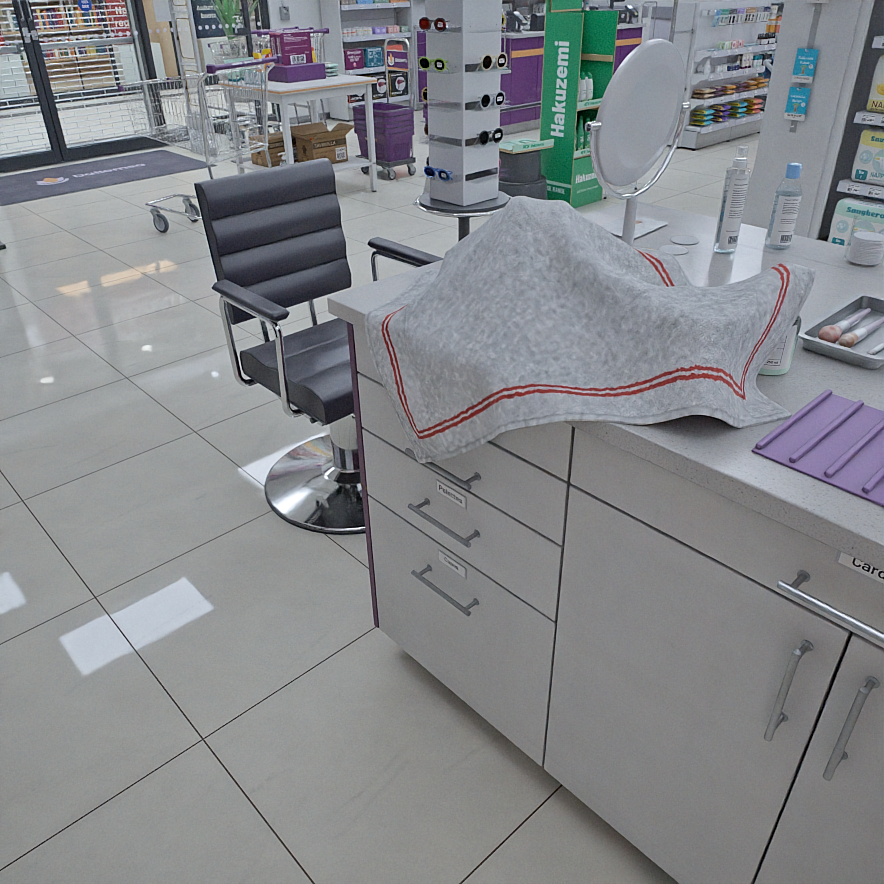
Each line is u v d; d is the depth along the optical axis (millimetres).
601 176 1210
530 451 1113
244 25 6168
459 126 2516
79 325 3573
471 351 1080
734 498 831
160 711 1680
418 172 6163
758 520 861
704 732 1060
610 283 979
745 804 1053
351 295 1306
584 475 1047
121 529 2240
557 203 1105
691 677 1038
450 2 2347
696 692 1042
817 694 890
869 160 3520
